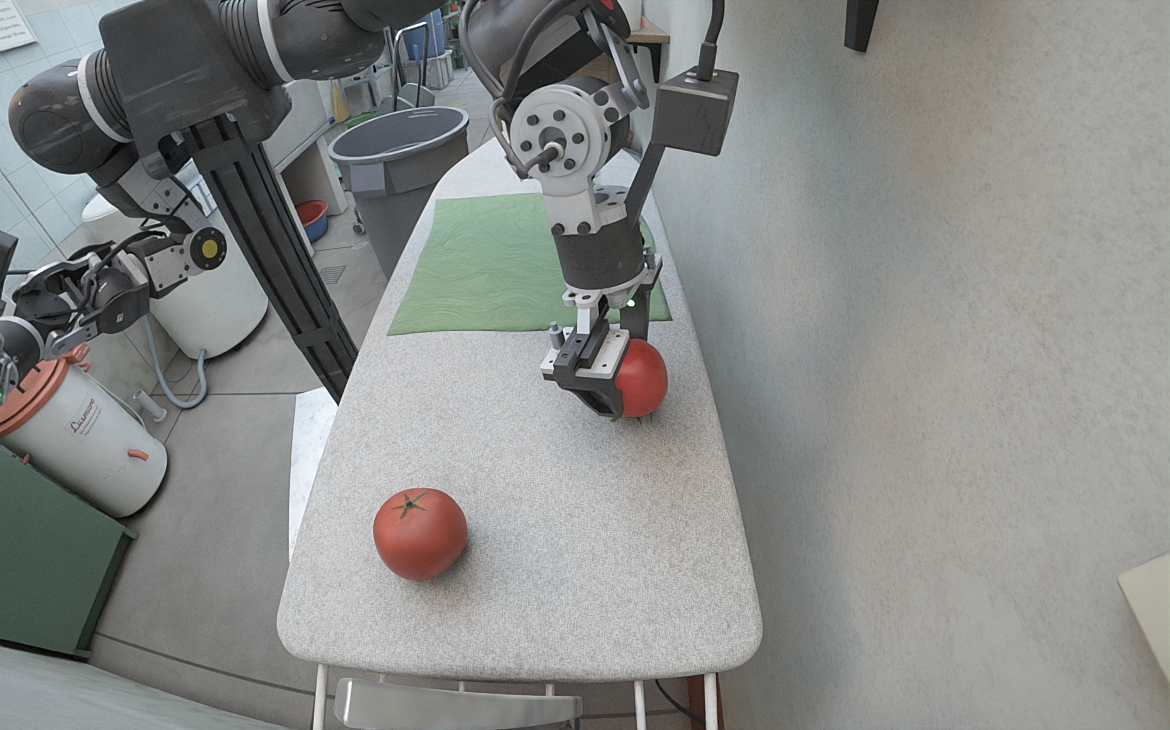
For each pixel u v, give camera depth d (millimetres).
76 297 313
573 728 219
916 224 250
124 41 221
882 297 297
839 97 315
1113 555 114
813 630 385
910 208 254
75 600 775
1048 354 156
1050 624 139
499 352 425
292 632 248
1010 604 166
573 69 241
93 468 919
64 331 297
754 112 499
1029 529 162
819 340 400
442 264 522
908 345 270
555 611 271
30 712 283
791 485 462
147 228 387
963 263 211
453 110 1558
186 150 371
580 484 334
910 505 264
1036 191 152
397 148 1685
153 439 1200
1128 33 89
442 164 1412
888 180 273
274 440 1357
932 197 231
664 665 247
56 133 237
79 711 361
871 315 313
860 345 331
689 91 154
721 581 282
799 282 435
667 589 280
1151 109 90
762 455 548
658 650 253
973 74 175
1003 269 181
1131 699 92
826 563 375
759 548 547
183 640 881
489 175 690
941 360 237
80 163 270
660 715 863
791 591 444
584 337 267
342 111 3041
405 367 413
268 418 1419
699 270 829
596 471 341
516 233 564
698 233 818
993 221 184
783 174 445
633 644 256
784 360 481
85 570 830
